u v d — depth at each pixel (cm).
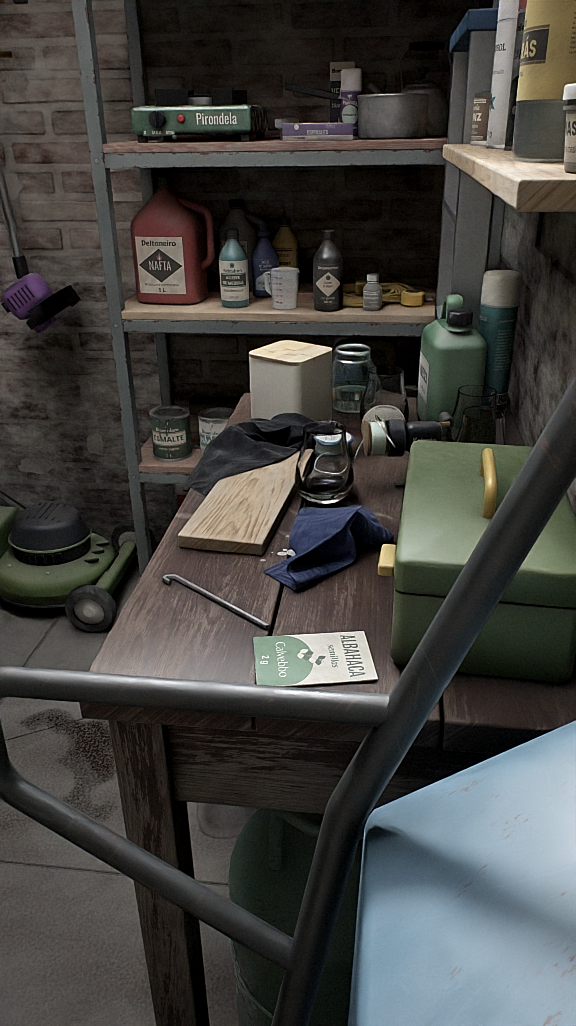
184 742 77.2
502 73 99.0
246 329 189.7
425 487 82.3
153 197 190.4
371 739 49.7
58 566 231.4
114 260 186.3
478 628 46.0
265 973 98.4
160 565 92.3
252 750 76.5
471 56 122.0
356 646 77.0
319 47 196.4
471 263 136.0
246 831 108.5
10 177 220.0
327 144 169.2
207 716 71.4
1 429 257.3
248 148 171.5
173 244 190.1
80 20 164.2
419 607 70.7
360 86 181.1
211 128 172.1
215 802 80.5
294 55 197.9
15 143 216.4
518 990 39.3
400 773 75.4
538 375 122.1
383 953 43.6
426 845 49.0
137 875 57.5
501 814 49.1
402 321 184.5
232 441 119.4
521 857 46.0
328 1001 95.4
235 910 57.4
